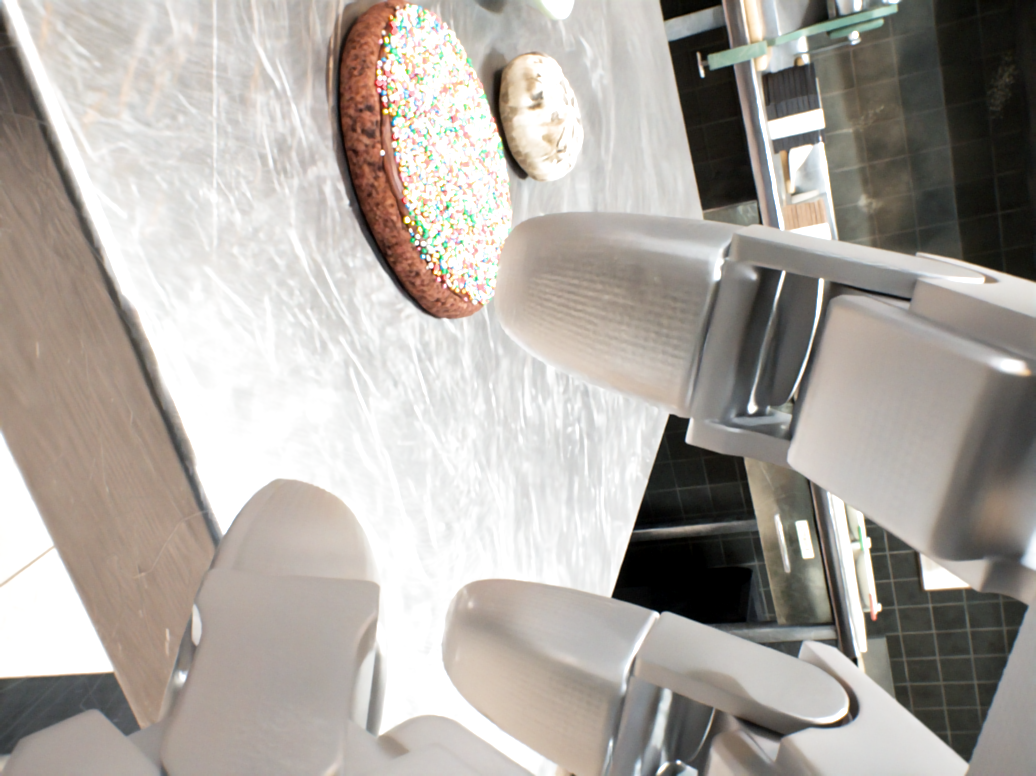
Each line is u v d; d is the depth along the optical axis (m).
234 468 0.169
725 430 0.112
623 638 0.130
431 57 0.251
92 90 0.150
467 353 0.278
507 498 0.291
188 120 0.171
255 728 0.059
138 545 0.170
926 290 0.093
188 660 0.070
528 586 0.141
